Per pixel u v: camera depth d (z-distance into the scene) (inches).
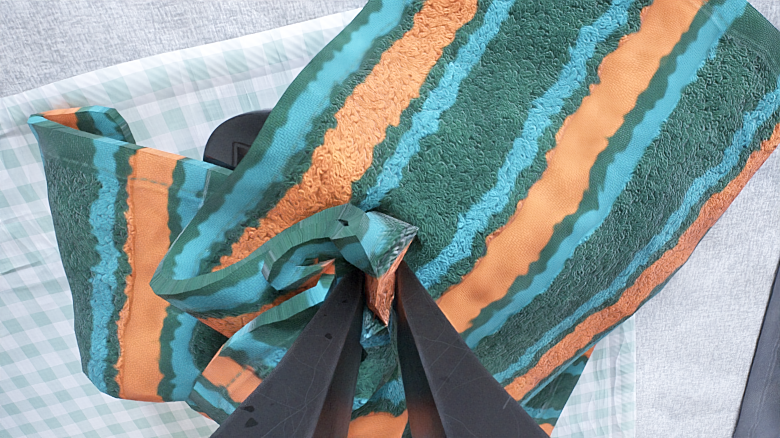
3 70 4.43
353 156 3.41
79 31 4.31
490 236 3.80
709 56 4.05
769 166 5.24
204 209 3.70
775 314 6.19
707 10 4.05
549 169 3.88
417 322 2.89
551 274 4.03
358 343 3.34
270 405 2.20
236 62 4.38
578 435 7.02
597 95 4.02
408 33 4.04
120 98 4.38
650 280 4.64
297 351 2.59
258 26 4.36
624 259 4.29
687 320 6.22
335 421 2.63
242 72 4.43
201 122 4.62
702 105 4.05
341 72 3.60
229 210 3.66
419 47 4.04
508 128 3.95
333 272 3.40
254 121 3.91
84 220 4.23
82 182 4.08
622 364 6.39
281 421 2.11
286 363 2.49
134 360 4.67
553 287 4.11
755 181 5.32
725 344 6.45
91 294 4.54
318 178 3.36
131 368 4.68
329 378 2.39
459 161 3.83
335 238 3.05
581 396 6.64
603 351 6.26
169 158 3.90
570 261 4.03
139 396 4.82
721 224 5.56
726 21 4.06
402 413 4.07
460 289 3.91
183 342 4.71
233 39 4.29
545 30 4.08
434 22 4.07
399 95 3.83
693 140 4.07
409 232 3.35
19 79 4.48
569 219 3.90
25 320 5.64
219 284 3.34
